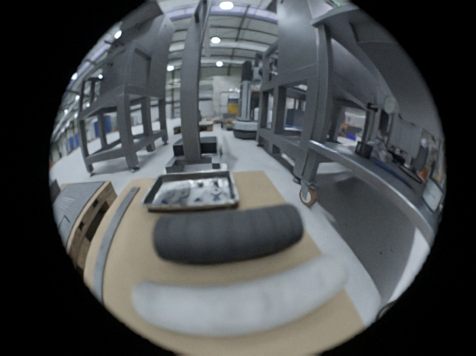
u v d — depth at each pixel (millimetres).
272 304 69
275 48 690
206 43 602
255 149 1258
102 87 398
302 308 62
